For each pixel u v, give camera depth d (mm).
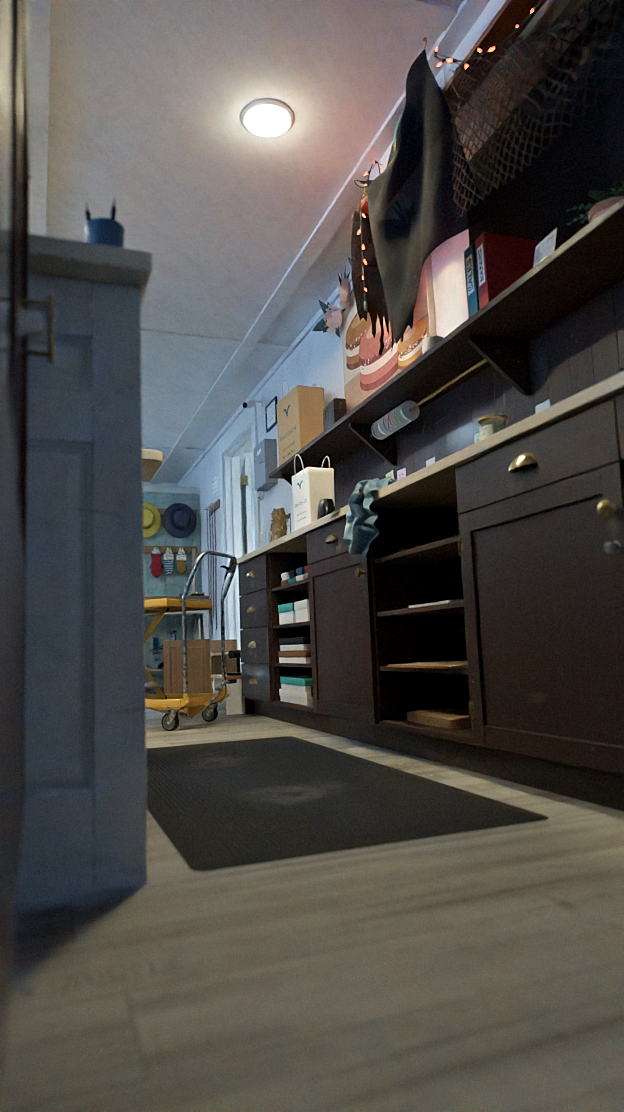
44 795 1164
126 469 1276
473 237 2633
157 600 3545
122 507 1265
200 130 2621
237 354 4594
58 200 2992
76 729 1198
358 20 2185
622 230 1724
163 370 4851
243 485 6208
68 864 1163
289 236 3323
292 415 3904
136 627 1248
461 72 2105
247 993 807
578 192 2121
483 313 2137
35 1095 636
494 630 1894
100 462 1261
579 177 2117
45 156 2700
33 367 1244
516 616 1807
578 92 2123
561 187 2190
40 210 3026
